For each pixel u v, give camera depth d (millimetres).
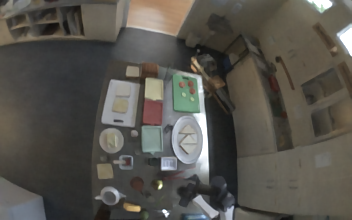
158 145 907
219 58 3039
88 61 1870
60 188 1131
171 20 2972
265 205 1346
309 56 1127
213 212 630
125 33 2330
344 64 639
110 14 1538
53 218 884
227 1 1846
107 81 987
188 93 1205
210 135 2208
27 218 448
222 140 2261
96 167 755
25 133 1112
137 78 1091
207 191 538
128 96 987
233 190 1997
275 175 1366
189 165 994
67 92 1593
